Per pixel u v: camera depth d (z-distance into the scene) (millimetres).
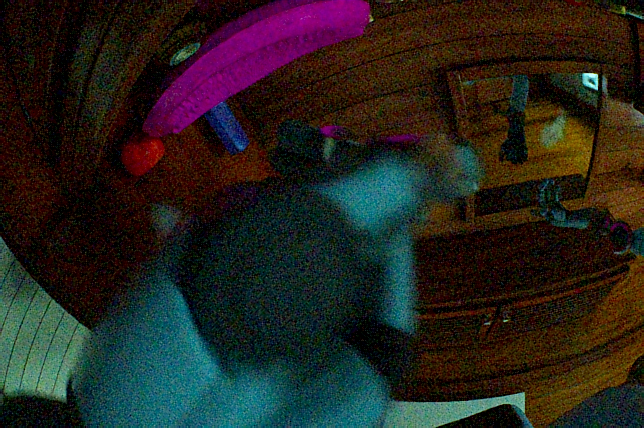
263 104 546
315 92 503
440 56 376
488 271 587
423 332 753
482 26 293
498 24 275
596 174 395
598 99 252
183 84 128
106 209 238
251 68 256
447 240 740
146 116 149
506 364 681
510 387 598
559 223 357
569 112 326
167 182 353
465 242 699
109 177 244
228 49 119
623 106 211
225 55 121
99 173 226
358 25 181
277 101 535
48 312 283
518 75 332
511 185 534
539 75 307
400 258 52
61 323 324
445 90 428
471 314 578
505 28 274
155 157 251
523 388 558
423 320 676
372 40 387
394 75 435
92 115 71
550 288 454
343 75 460
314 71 464
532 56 290
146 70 110
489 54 333
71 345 333
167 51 84
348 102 507
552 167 447
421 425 638
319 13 129
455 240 724
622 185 356
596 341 441
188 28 82
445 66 389
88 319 176
